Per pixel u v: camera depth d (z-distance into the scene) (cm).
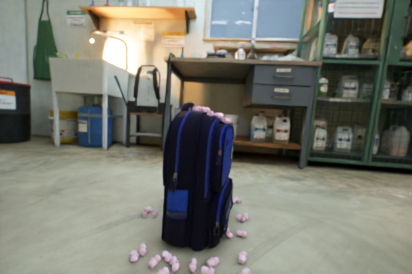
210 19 224.6
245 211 79.7
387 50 148.7
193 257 51.8
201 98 224.0
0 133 187.1
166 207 55.2
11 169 114.0
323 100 167.8
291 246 59.0
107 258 49.5
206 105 224.2
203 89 222.6
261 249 56.7
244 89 217.7
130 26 223.2
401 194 112.7
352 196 104.5
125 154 174.3
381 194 110.6
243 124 222.1
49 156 150.1
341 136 174.1
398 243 64.0
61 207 73.7
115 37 209.1
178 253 52.9
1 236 55.3
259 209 82.3
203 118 54.6
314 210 84.6
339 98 160.8
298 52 204.5
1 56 213.7
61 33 233.7
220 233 53.8
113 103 236.3
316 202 93.5
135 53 226.5
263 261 51.9
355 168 175.7
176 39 219.2
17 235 56.2
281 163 177.3
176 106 228.2
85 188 93.0
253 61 152.0
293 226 70.4
